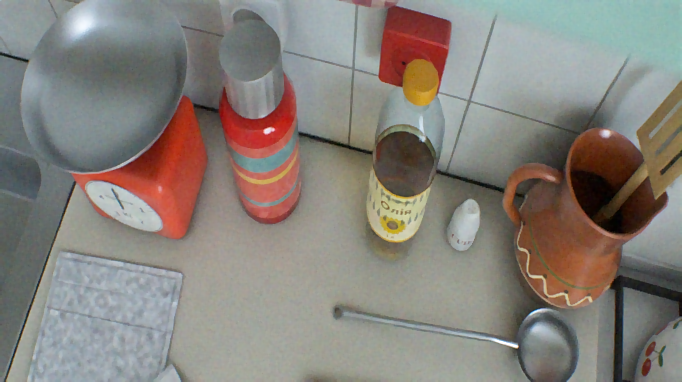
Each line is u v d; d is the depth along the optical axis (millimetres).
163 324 715
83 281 732
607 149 615
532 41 577
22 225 935
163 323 715
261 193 703
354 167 812
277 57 567
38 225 763
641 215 589
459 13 576
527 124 681
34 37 813
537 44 578
